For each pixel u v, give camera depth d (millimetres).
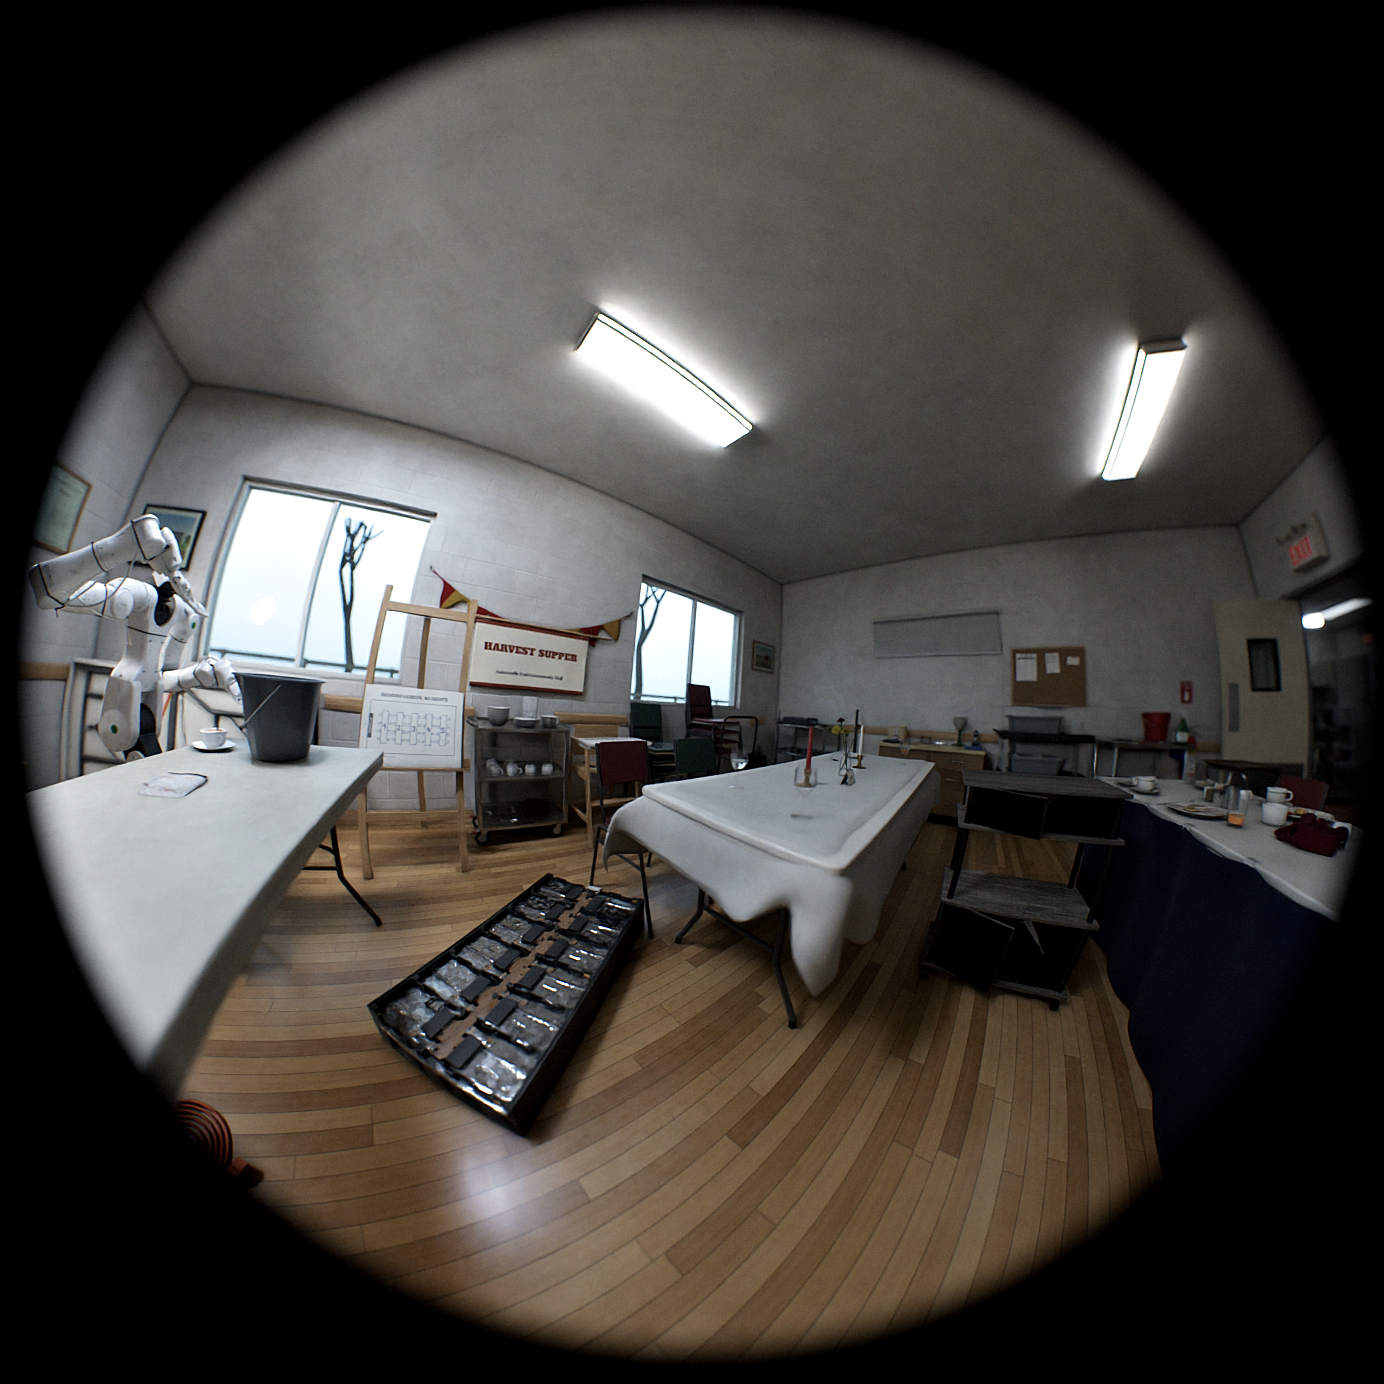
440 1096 255
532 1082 336
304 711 572
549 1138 253
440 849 1417
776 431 1785
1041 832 631
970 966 637
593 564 2608
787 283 773
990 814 754
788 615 4563
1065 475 1250
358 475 1235
